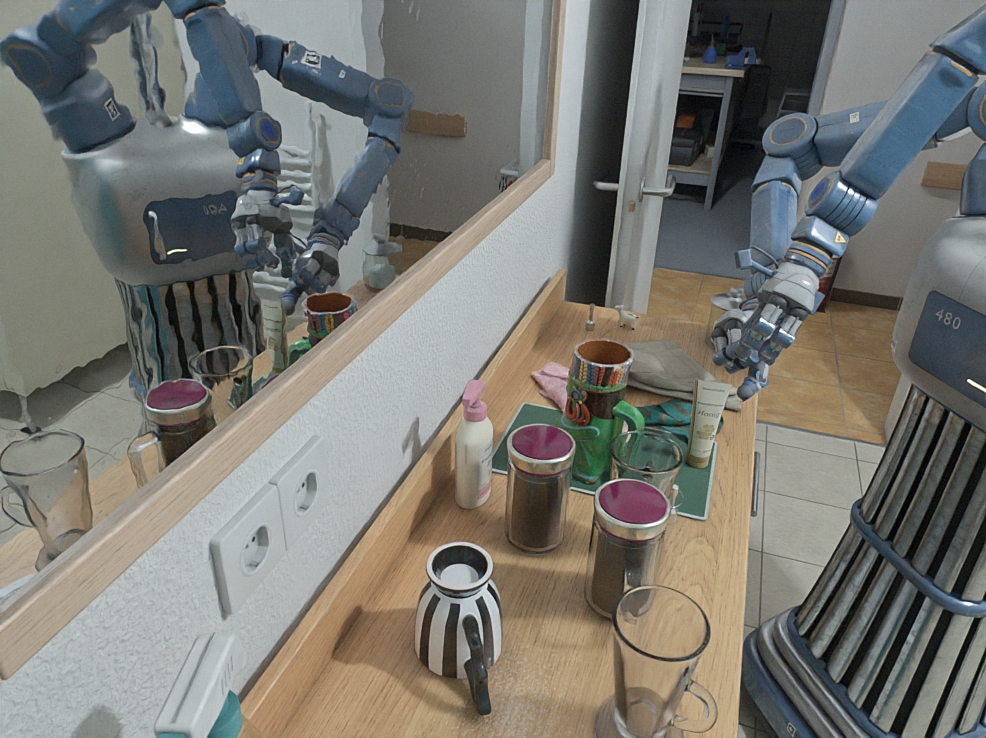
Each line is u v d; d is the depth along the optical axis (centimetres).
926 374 122.7
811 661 154.5
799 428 274.1
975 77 91.1
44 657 45.3
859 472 252.0
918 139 95.1
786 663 159.9
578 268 187.5
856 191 99.7
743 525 97.6
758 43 688.8
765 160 136.9
